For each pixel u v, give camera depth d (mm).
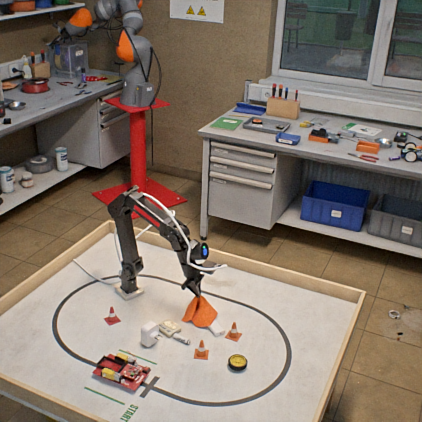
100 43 4338
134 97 3699
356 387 2488
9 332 1943
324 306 2135
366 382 2517
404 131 3368
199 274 2013
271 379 1779
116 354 1861
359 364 2621
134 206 1956
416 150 2982
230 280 2273
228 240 3626
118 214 1984
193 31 3950
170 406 1666
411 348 2733
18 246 3478
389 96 3552
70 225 3741
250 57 3841
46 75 4075
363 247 3598
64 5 4016
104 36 4296
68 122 4101
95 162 4143
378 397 2438
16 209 3924
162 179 4465
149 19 4066
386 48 3523
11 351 1857
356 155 2957
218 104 4097
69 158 4243
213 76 4024
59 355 1848
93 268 2321
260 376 1790
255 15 3706
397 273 3334
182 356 1862
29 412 2105
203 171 3396
